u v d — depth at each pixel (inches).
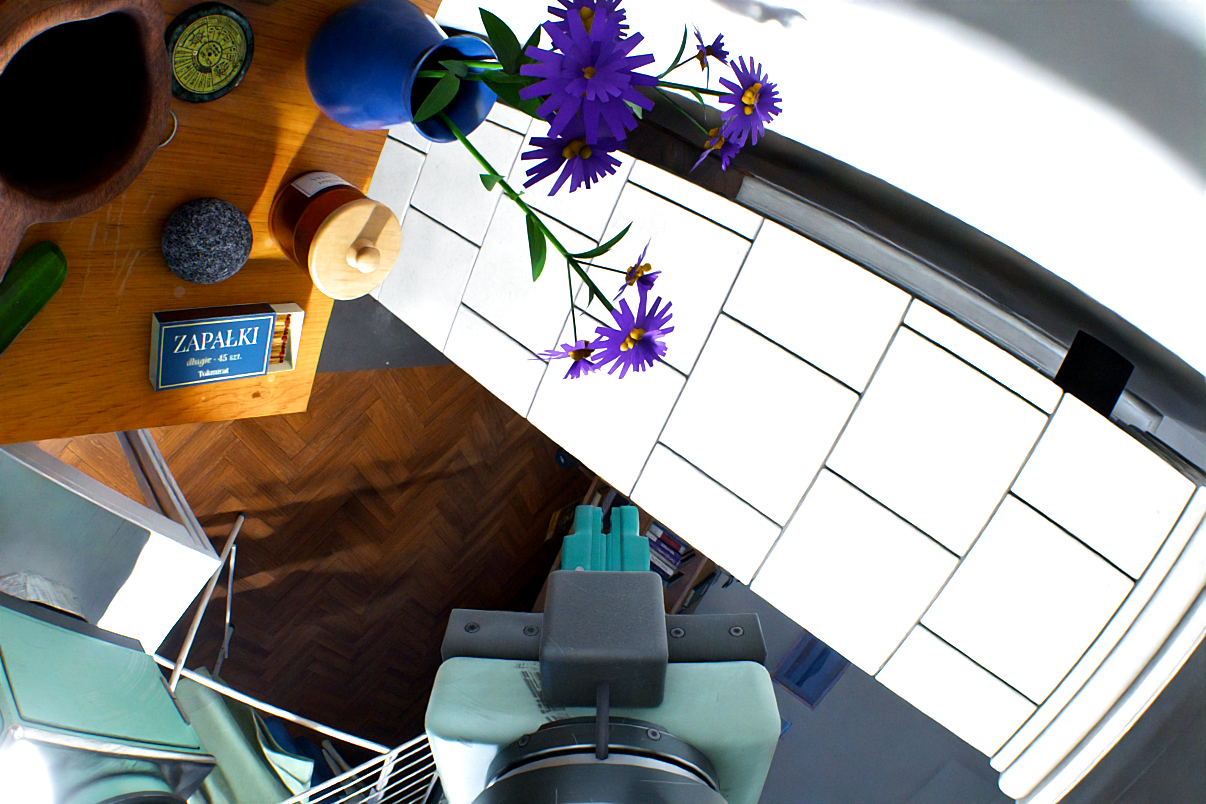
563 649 6.22
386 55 15.06
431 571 110.65
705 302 38.44
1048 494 28.38
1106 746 24.56
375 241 19.42
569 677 6.27
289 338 22.85
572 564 9.45
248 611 79.40
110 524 22.44
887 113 19.05
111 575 23.39
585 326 43.17
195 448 61.54
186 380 19.31
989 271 53.44
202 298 19.24
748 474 37.73
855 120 22.95
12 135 10.85
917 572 32.50
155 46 8.71
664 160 99.23
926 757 107.57
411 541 101.55
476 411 97.38
